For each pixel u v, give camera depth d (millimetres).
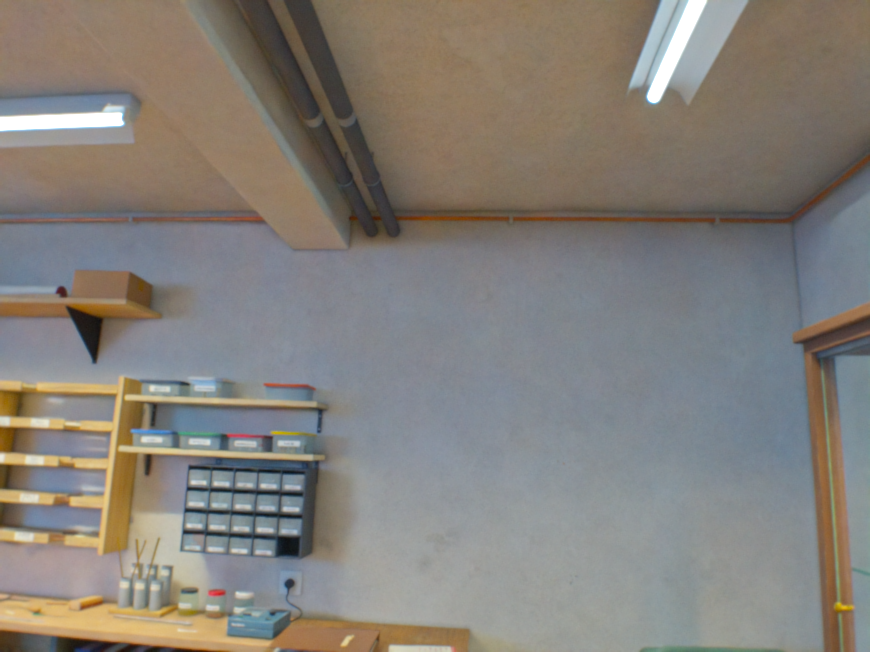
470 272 2416
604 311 2341
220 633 1964
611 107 1696
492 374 2327
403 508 2252
